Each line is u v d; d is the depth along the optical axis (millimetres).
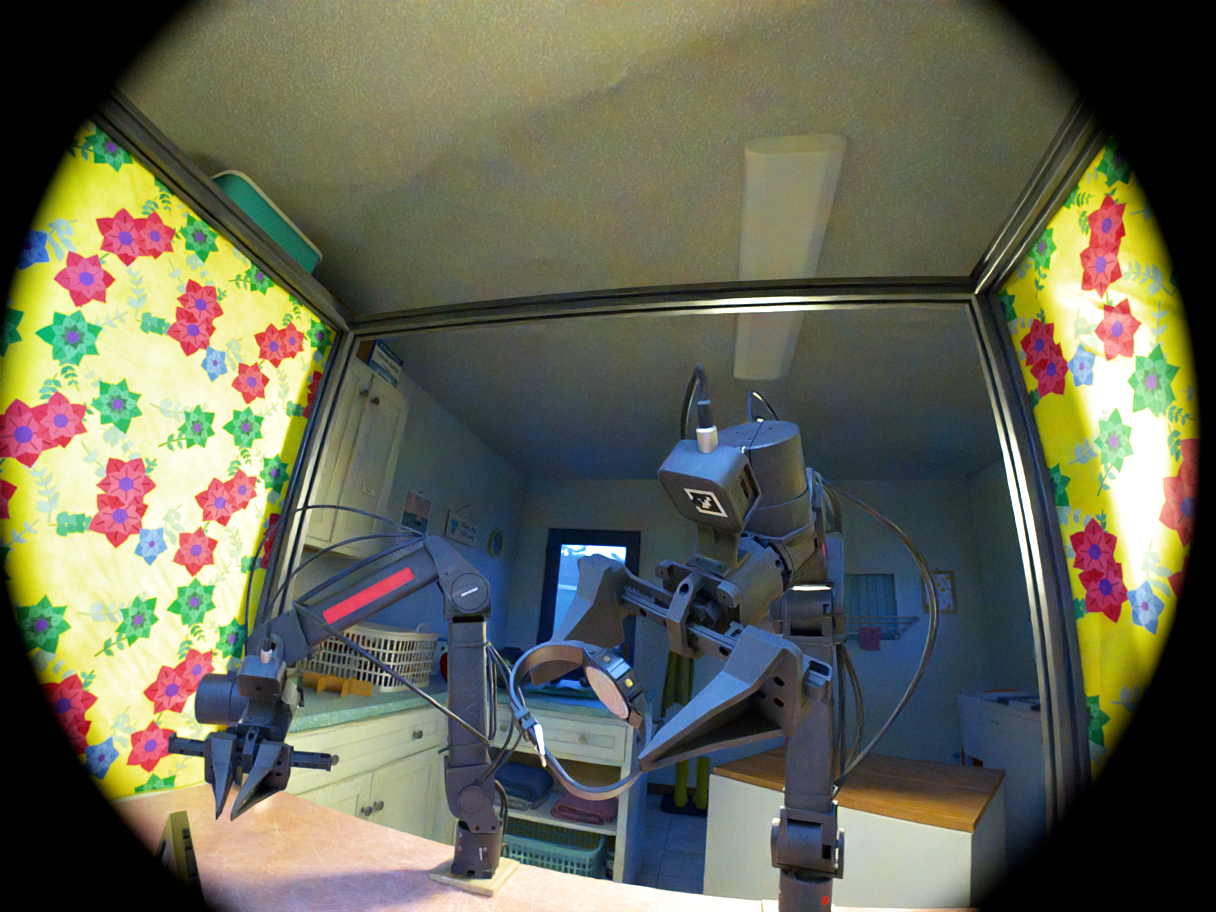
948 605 3176
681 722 200
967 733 2264
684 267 1658
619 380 2487
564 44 971
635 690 217
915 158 1130
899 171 1177
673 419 2890
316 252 1554
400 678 446
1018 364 636
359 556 1795
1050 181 481
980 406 2359
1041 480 572
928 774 1270
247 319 771
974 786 1122
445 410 3007
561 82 1061
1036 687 2429
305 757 450
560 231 1544
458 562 619
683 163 1257
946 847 885
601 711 1774
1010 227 585
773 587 283
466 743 563
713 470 244
